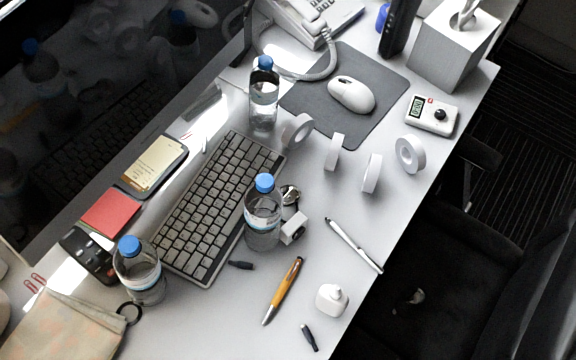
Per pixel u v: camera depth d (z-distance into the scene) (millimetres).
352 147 1029
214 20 869
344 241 933
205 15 838
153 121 863
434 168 1022
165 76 826
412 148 959
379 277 1138
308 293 883
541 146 2009
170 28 774
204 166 970
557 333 699
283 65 1121
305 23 1114
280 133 1036
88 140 739
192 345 829
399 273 1145
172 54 812
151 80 798
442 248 1184
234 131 1013
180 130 1022
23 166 651
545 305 787
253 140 1010
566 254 841
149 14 716
